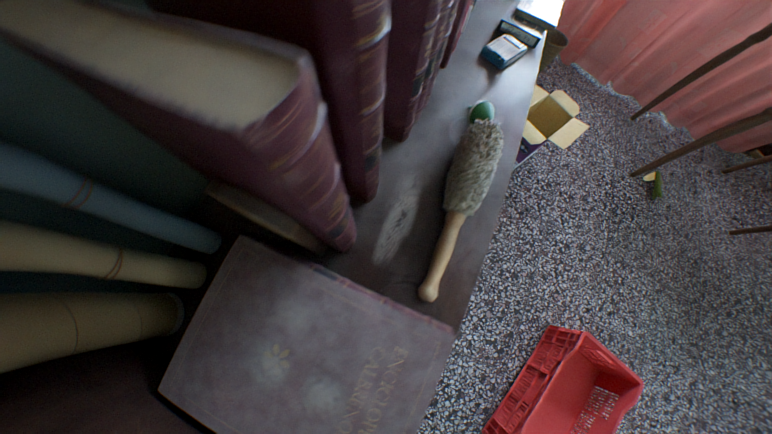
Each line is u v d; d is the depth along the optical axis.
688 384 0.889
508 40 0.447
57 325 0.146
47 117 0.144
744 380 0.900
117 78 0.073
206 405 0.195
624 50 1.181
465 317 0.980
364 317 0.226
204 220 0.334
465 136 0.327
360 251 0.328
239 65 0.078
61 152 0.159
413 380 0.210
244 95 0.073
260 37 0.132
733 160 1.321
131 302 0.223
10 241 0.120
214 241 0.307
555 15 0.453
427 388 0.208
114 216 0.184
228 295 0.227
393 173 0.365
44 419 0.131
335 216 0.183
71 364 0.172
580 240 1.096
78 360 0.179
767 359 0.932
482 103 0.355
